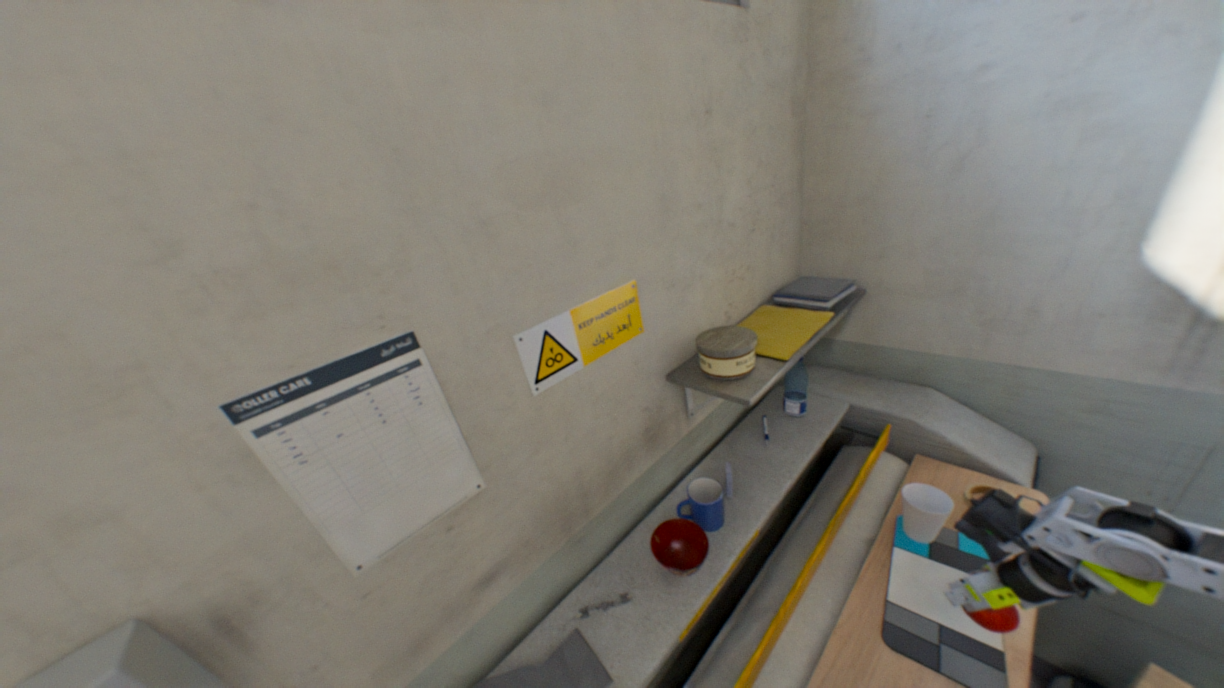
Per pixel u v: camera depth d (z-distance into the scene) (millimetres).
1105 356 861
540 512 719
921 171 955
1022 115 801
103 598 362
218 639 428
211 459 393
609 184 664
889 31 890
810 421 1098
